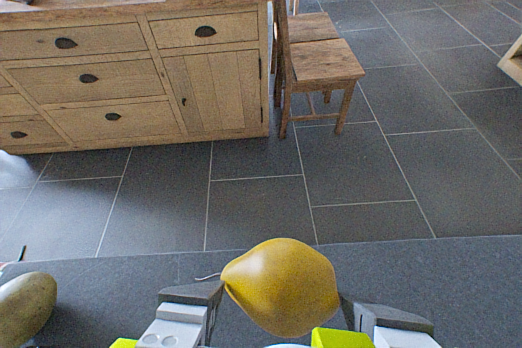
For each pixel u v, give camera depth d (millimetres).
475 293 351
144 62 1302
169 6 1077
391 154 1650
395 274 371
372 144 1712
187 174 1674
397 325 119
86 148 1868
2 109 1514
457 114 1821
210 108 1550
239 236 1389
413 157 1623
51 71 1329
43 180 1733
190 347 101
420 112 1862
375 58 2324
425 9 2805
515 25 2447
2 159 1883
